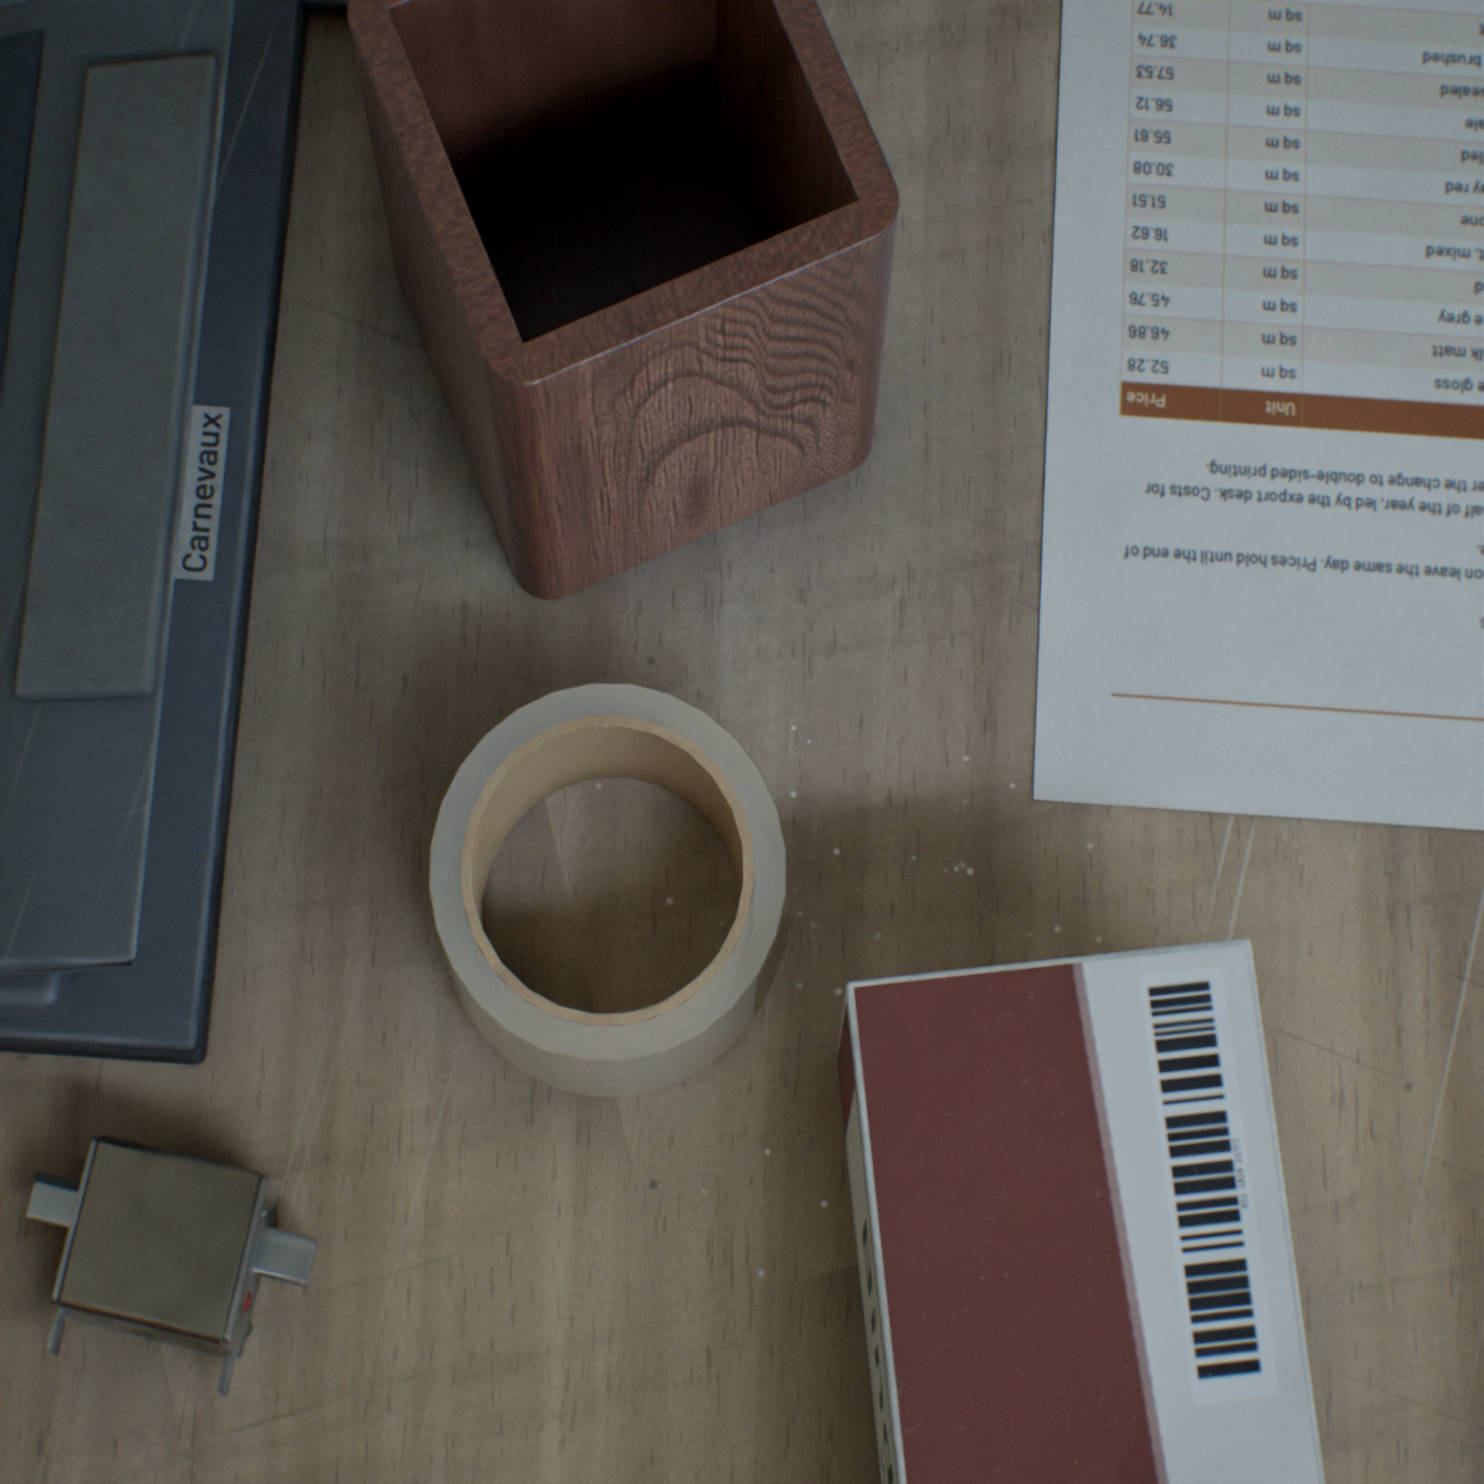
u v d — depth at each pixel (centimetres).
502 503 100.9
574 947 103.2
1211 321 108.4
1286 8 111.2
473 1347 100.1
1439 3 111.3
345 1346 100.1
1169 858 104.0
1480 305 108.6
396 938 103.2
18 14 102.2
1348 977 103.2
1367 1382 100.1
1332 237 109.2
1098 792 104.4
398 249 104.0
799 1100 102.1
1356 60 110.8
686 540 106.0
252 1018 102.5
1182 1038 94.9
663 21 100.7
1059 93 110.4
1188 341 108.2
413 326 108.2
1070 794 104.4
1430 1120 102.1
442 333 99.8
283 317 108.3
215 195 107.8
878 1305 93.6
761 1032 102.6
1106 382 107.9
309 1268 99.0
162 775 103.0
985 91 110.5
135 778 93.6
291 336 108.1
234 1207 98.1
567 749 101.2
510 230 107.9
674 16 100.7
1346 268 108.9
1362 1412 99.9
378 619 105.8
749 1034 102.5
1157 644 105.7
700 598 106.0
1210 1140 94.2
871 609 106.0
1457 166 109.8
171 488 95.5
